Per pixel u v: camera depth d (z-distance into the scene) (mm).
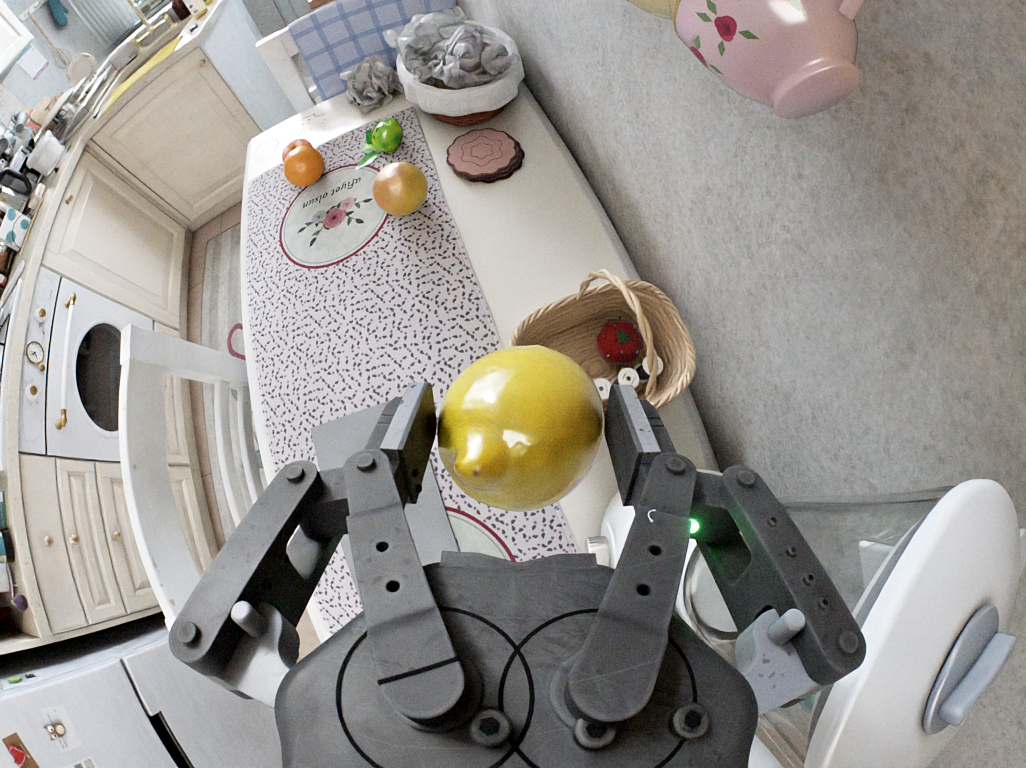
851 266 184
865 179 144
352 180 547
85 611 433
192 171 1108
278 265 521
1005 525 54
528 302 490
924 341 140
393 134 513
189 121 890
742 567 81
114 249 859
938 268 116
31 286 457
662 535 65
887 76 89
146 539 283
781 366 298
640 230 479
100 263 785
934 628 51
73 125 632
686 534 65
